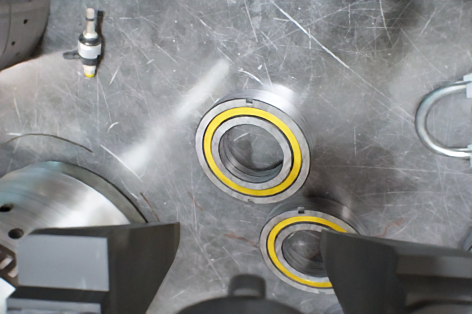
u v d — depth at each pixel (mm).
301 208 395
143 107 421
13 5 354
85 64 399
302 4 321
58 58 426
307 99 358
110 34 391
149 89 408
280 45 342
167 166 450
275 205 427
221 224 466
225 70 370
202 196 455
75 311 124
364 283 145
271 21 335
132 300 150
